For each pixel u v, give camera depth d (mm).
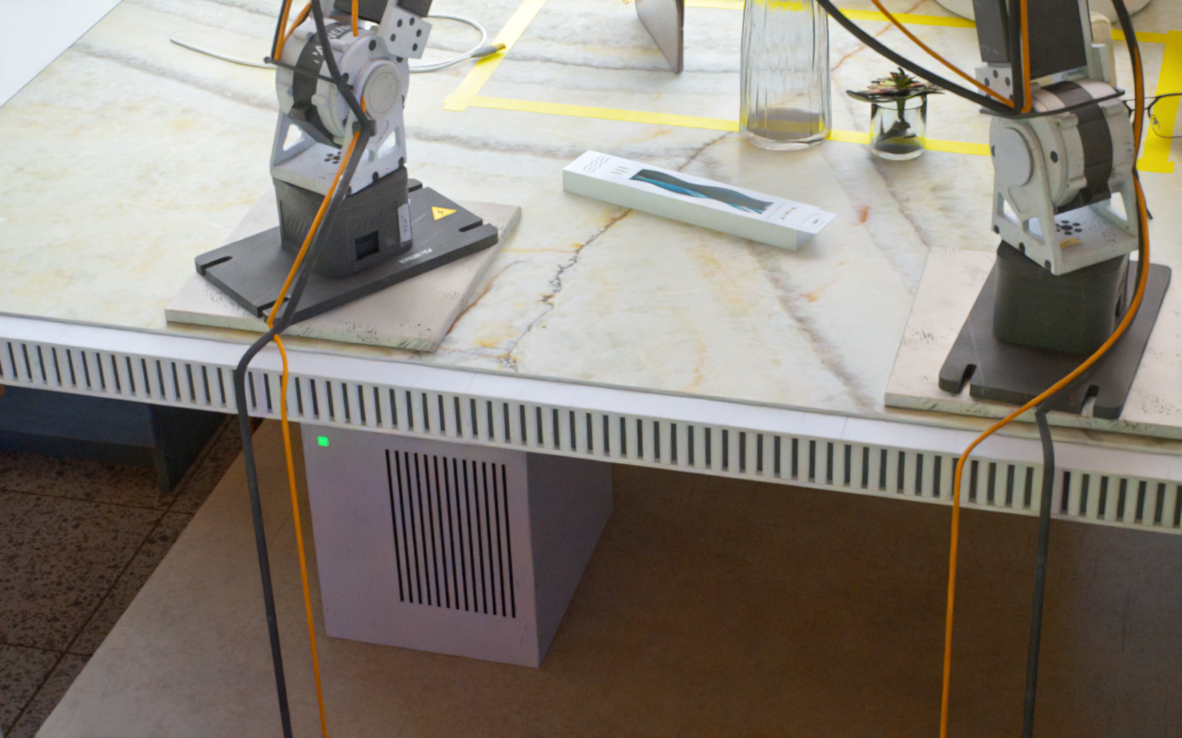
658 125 1998
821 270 1767
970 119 1984
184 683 2324
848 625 2362
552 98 2054
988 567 2437
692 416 1603
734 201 1857
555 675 2312
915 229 1817
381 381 1659
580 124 2006
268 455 2677
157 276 1800
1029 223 1616
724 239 1816
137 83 2118
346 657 2350
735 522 2525
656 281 1762
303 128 1722
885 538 2489
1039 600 1555
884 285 1743
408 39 1714
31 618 2813
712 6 2220
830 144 1953
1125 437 1553
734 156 1941
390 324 1700
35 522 2989
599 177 1873
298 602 2432
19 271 1816
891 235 1810
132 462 3090
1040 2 1556
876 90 1893
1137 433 1553
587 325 1709
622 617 2388
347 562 2318
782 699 2266
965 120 1983
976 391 1581
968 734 2211
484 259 1780
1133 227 1593
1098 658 2301
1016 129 1564
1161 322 1659
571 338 1694
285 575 2474
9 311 1762
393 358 1682
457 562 2277
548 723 2249
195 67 2144
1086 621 2352
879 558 2459
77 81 2127
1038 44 1560
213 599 2443
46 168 1973
